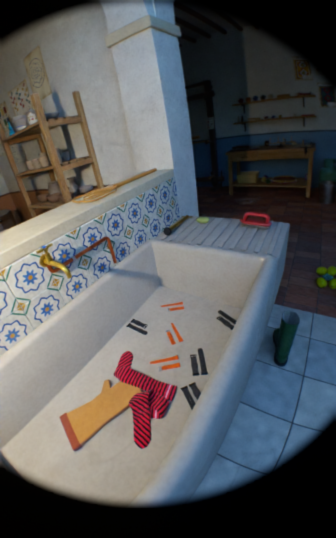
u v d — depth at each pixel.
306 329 1.396
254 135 3.869
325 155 3.331
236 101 3.750
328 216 2.676
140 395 0.745
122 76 1.252
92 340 0.962
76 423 0.713
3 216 2.356
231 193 4.092
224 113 3.978
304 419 0.938
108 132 1.624
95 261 0.982
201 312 1.092
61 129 1.901
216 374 0.513
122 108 1.454
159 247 1.187
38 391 0.774
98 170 1.860
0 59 1.902
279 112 3.439
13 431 0.702
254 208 3.356
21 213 3.302
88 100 1.579
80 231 0.895
